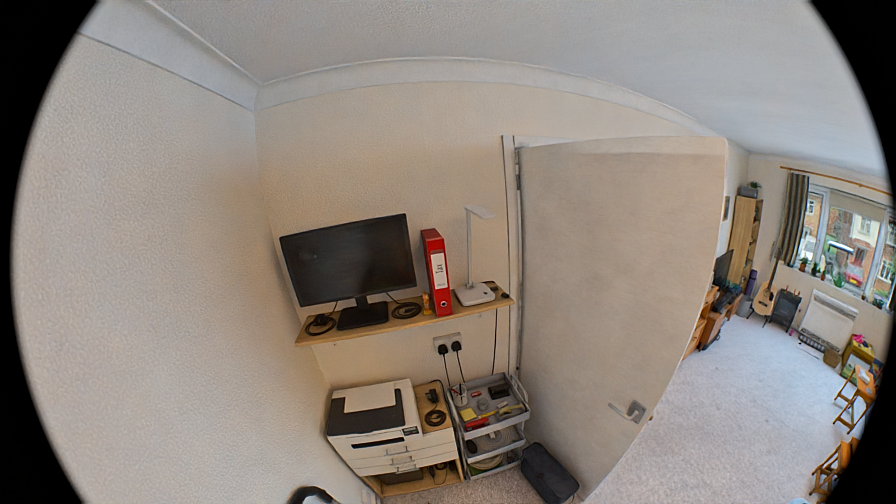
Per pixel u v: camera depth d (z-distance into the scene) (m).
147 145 0.233
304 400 0.838
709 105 0.865
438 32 0.588
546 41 0.640
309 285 0.870
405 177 0.971
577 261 0.894
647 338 0.649
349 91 0.797
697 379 1.563
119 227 0.185
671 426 1.264
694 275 0.481
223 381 0.423
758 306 1.828
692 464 0.891
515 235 1.165
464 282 1.189
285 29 0.385
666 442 1.159
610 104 1.091
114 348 0.145
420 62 0.787
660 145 0.487
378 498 1.134
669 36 0.411
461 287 1.140
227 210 0.574
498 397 1.270
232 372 0.472
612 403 0.808
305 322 0.971
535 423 1.401
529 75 0.929
